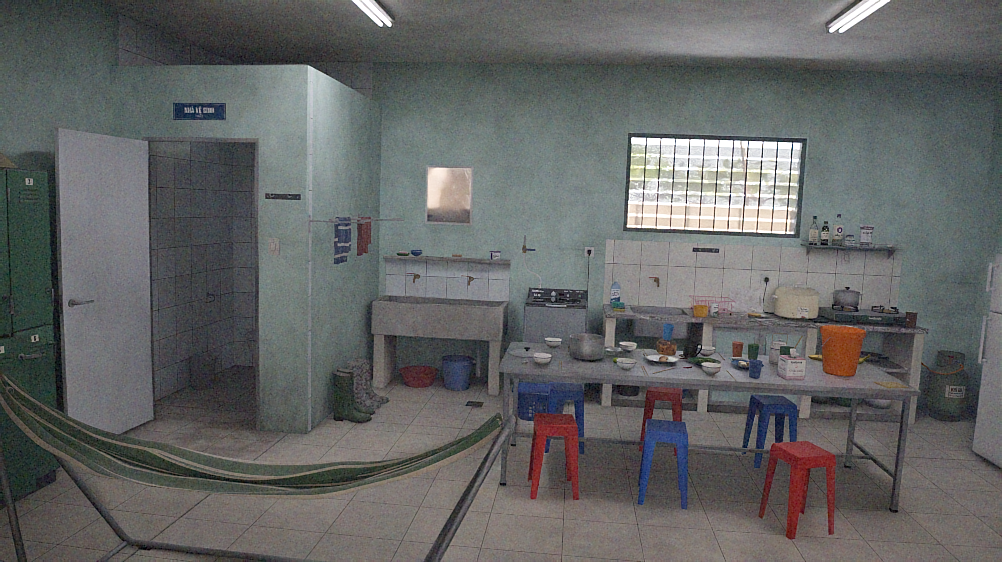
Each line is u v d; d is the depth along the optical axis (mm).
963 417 5811
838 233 5899
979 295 5893
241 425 5006
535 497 3924
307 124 4641
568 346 4616
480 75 6238
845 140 5933
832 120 5928
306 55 6133
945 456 4812
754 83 5971
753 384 3836
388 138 6396
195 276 6034
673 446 4318
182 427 4901
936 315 5997
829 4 4083
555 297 6209
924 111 5829
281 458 4395
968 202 5865
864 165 5936
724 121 6035
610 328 5784
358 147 5751
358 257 5901
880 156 5912
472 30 5087
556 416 4072
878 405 5760
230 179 6569
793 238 6073
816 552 3370
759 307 6084
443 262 6449
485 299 6440
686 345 4410
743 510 3849
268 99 4648
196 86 4697
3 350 3332
